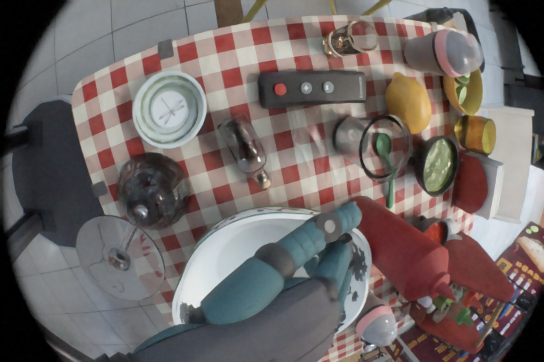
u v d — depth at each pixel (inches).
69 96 24.50
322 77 12.71
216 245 13.82
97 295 42.74
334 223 5.43
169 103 11.40
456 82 15.20
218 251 14.28
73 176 26.72
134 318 47.02
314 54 12.87
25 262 34.27
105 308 44.21
